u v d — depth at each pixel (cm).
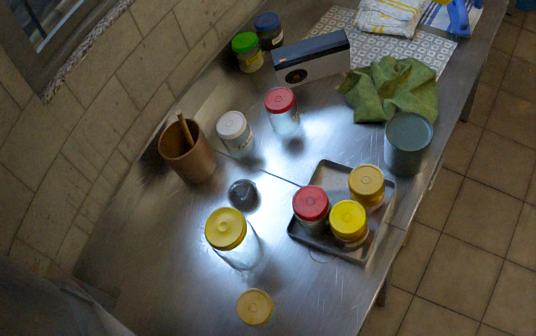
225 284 85.8
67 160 65.2
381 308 172.4
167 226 90.5
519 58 227.7
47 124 55.9
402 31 110.7
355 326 83.3
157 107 88.0
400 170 93.5
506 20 240.6
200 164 88.9
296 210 80.7
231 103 103.8
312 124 101.2
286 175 95.8
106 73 66.6
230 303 84.3
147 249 88.2
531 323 170.2
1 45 38.3
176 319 82.3
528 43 233.0
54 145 59.9
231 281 86.1
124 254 87.4
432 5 119.5
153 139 89.8
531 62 226.5
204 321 82.5
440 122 101.9
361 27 111.4
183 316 82.7
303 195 82.0
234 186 90.9
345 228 79.6
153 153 91.9
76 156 67.4
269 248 89.1
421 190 94.8
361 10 115.0
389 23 111.3
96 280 84.3
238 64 109.3
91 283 82.5
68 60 56.9
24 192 55.0
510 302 173.8
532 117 210.6
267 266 87.6
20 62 45.3
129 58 71.3
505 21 240.5
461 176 196.0
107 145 76.0
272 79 106.8
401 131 88.5
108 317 57.5
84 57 58.5
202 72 97.1
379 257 88.8
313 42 95.3
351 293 85.8
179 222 90.9
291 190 94.3
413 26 111.8
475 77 108.1
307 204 81.2
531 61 226.8
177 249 88.4
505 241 184.2
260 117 102.0
